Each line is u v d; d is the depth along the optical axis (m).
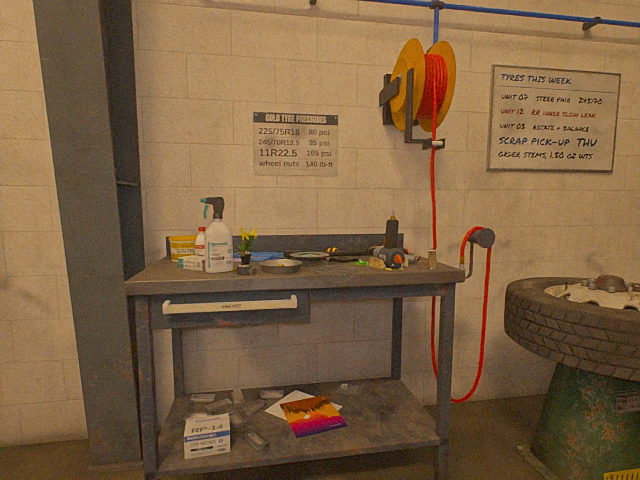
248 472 1.606
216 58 1.744
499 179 2.061
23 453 1.726
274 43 1.781
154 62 1.701
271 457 1.368
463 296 2.103
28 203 1.677
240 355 1.921
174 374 1.764
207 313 1.264
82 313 1.476
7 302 1.707
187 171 1.777
